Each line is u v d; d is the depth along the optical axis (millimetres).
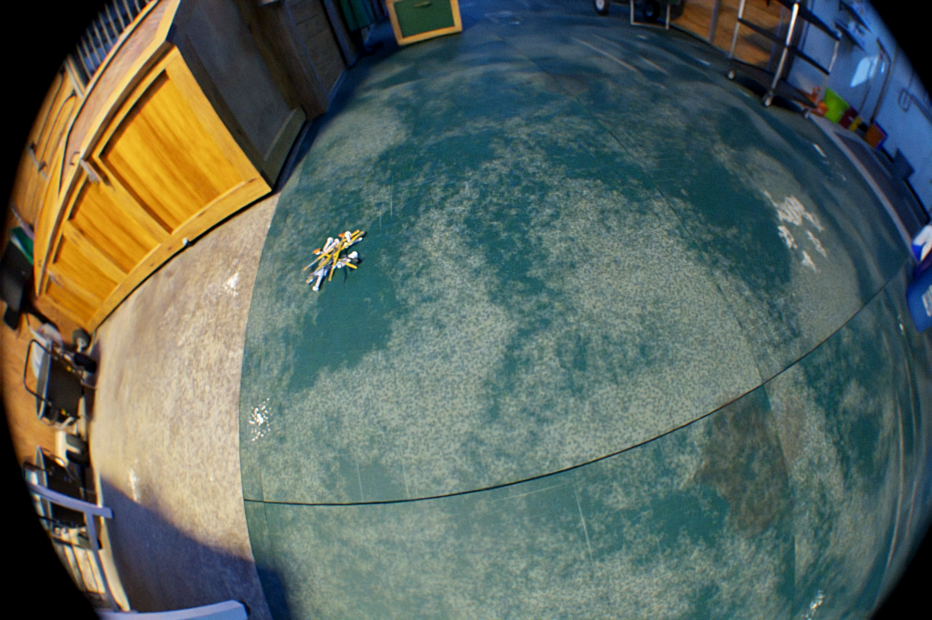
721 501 399
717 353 531
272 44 823
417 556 436
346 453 538
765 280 584
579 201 751
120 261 796
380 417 566
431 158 910
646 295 612
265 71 861
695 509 406
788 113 1046
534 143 887
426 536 454
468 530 455
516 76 1178
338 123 1190
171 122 505
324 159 1036
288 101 1088
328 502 492
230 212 937
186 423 594
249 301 753
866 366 398
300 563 425
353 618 367
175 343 740
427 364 605
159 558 351
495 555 428
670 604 320
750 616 232
